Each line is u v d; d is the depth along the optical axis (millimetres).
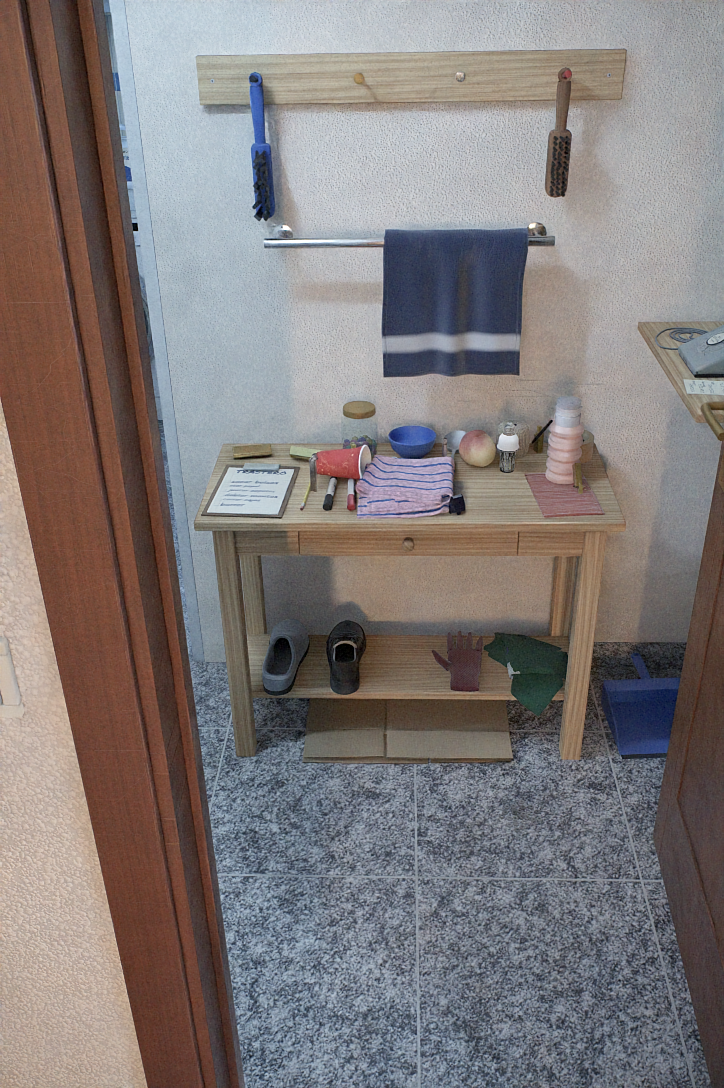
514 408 2345
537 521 2039
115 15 1960
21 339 705
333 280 2208
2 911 1027
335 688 2360
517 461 2282
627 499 2455
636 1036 1777
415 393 2334
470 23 1947
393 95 1999
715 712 1708
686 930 1870
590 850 2147
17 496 783
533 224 2130
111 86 700
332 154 2076
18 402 729
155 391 4097
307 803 2280
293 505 2116
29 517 777
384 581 2597
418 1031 1792
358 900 2043
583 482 2178
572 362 2284
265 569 2590
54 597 814
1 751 917
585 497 2118
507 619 2644
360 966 1910
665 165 2066
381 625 2667
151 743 905
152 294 2236
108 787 918
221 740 2469
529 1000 1842
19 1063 1158
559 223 2131
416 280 2097
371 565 2574
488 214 2126
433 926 1986
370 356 2293
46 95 635
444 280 2097
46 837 971
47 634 849
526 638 2539
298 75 1987
